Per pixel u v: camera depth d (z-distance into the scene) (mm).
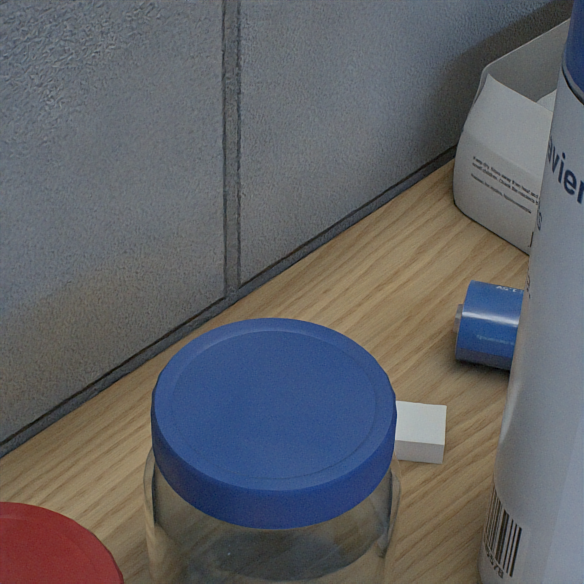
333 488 439
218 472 439
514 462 491
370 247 691
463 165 693
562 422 460
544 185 431
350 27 626
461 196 705
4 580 408
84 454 593
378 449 448
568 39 401
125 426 605
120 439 599
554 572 503
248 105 601
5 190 521
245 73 589
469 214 706
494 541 523
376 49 648
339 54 630
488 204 692
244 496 436
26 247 543
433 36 677
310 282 672
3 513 425
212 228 624
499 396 622
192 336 644
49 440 598
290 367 473
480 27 704
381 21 641
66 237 557
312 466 442
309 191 664
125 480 583
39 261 553
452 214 710
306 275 675
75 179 545
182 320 640
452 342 646
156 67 548
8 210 527
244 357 475
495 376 631
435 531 569
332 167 669
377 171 699
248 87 595
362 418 457
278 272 678
